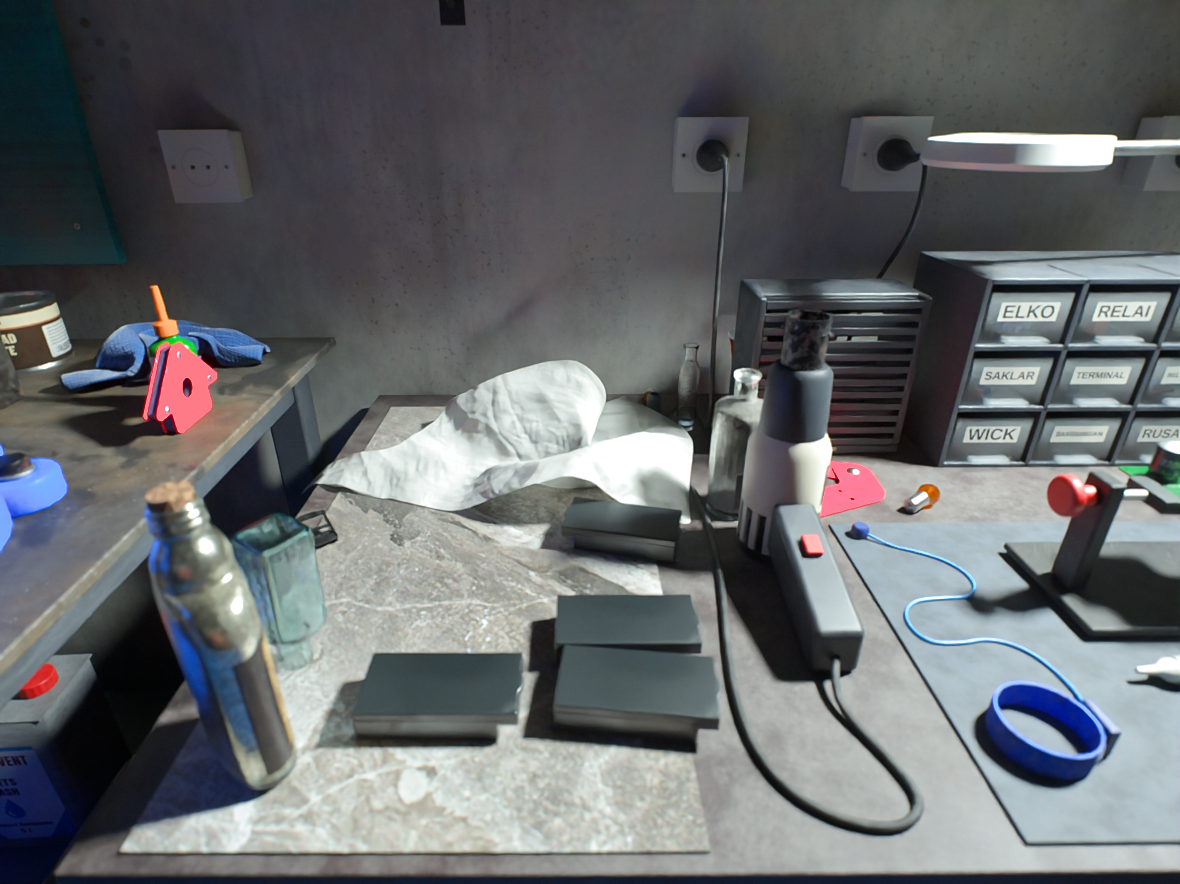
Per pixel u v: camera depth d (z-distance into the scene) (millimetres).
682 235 903
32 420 700
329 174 869
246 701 373
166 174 869
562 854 377
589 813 397
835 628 483
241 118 840
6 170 830
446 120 841
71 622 510
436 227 899
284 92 827
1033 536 651
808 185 875
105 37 801
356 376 994
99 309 949
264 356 881
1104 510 522
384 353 978
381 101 832
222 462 732
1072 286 703
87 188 839
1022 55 809
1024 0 784
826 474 584
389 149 856
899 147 774
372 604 567
